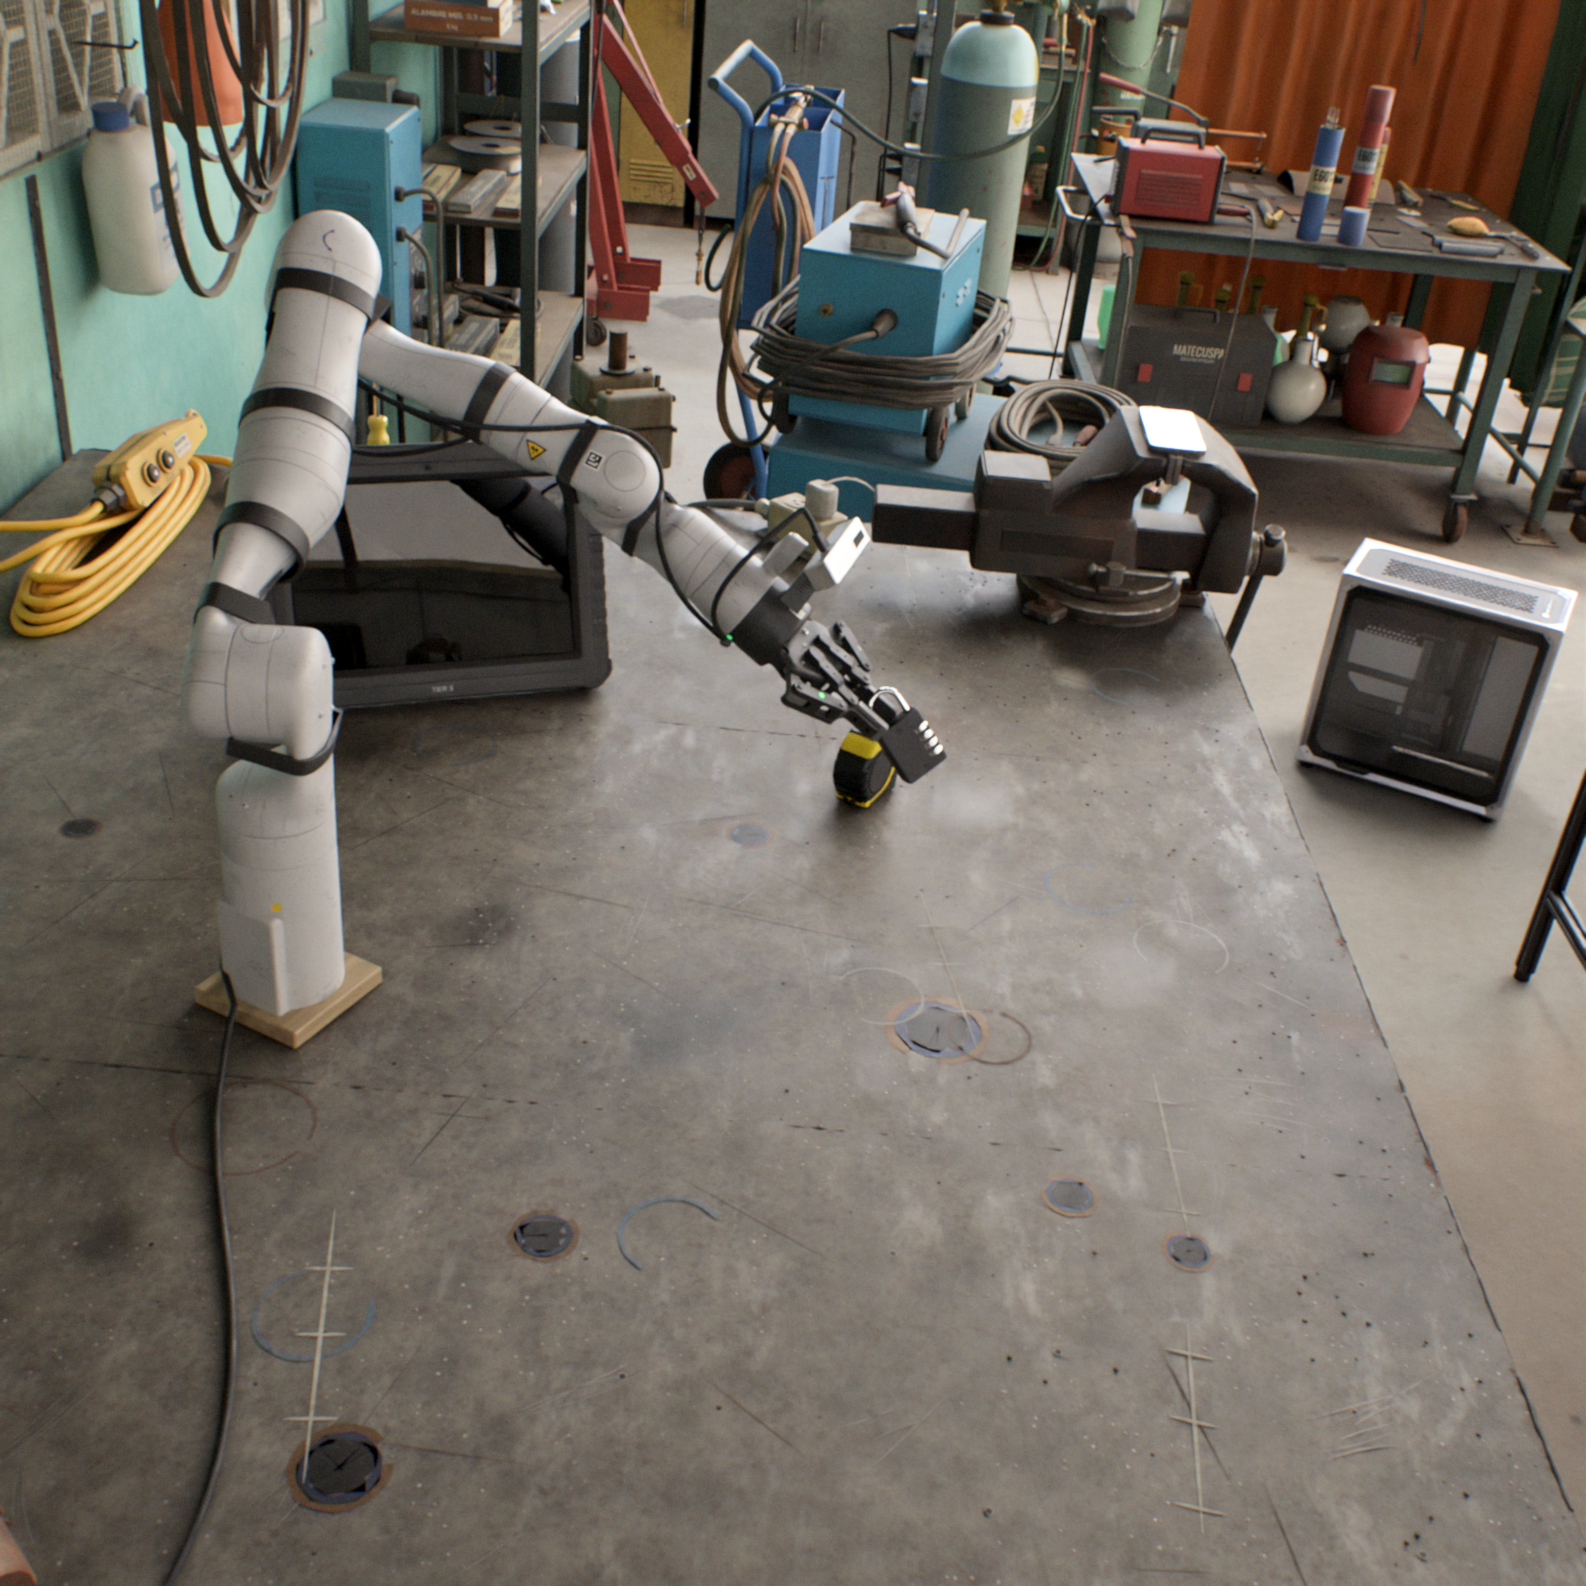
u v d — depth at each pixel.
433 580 1.933
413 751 1.875
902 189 3.133
